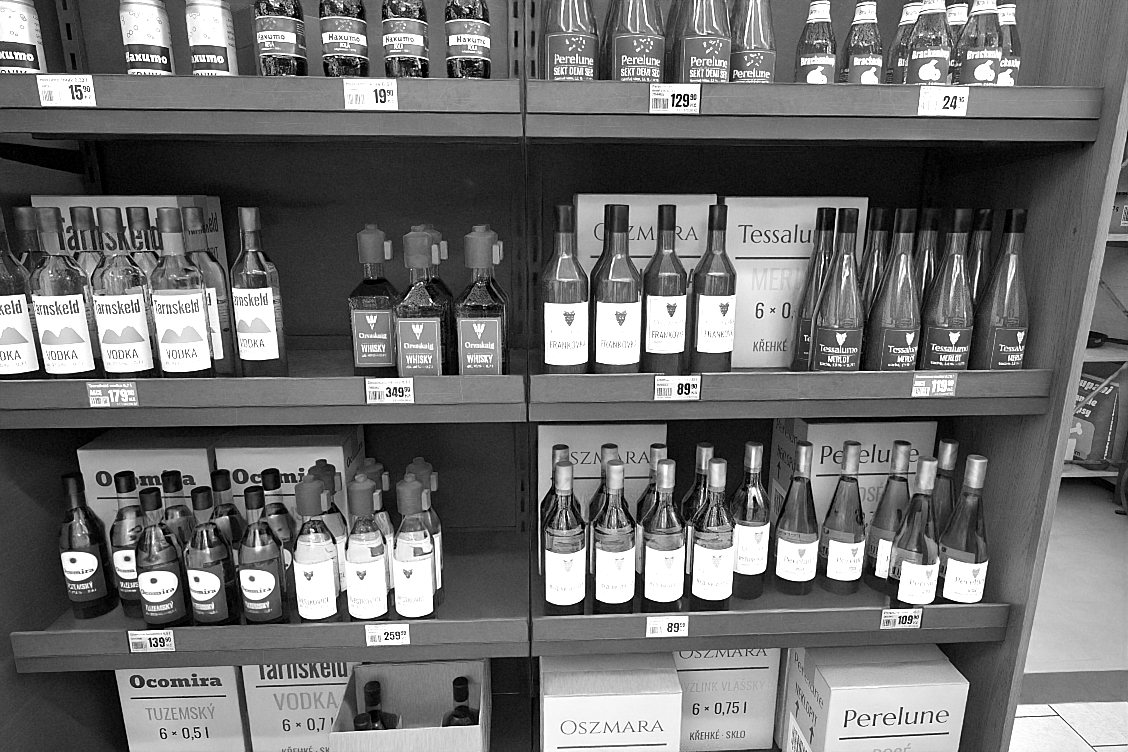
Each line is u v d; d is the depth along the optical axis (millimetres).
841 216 1069
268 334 1116
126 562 1191
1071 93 988
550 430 1292
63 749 1265
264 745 1417
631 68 969
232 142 1317
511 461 1510
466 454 1501
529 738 1518
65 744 1270
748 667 1435
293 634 1132
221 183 1337
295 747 1422
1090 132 1006
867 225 1426
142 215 1079
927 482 1183
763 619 1174
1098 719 1771
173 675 1366
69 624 1204
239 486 1283
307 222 1363
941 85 975
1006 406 1106
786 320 1263
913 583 1206
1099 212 1006
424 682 1372
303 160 1335
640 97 957
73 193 1308
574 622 1155
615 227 1047
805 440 1326
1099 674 1933
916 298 1087
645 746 1235
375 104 940
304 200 1353
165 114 932
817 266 1160
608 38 983
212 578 1130
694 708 1453
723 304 1142
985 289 1124
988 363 1120
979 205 1274
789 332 1269
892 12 1328
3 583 1126
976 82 1003
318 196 1353
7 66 924
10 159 1117
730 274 1135
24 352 1031
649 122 969
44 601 1219
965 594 1214
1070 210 1060
